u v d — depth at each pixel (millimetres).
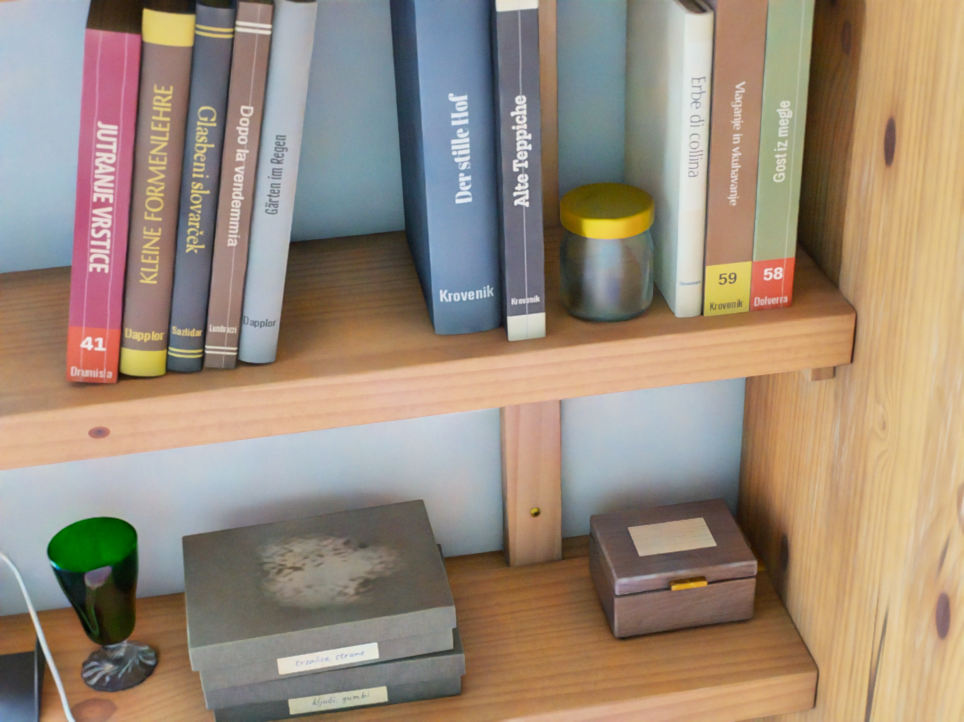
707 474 1245
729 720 1110
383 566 1089
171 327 897
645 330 939
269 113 841
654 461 1229
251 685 1052
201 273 881
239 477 1167
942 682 885
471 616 1168
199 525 1182
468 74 858
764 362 955
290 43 822
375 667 1062
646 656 1122
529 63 844
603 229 912
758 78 876
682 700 1091
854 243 943
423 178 901
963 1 760
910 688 934
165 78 819
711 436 1226
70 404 888
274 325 908
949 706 878
